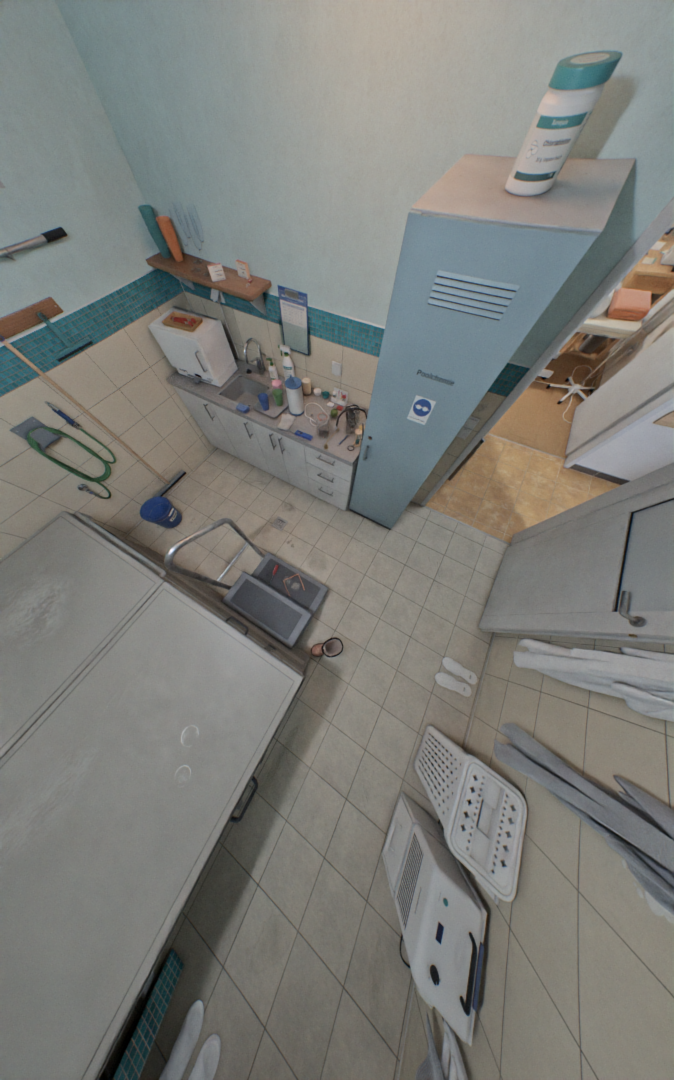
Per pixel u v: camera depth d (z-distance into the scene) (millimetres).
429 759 1543
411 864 1220
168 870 867
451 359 898
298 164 1048
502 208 660
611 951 828
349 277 1241
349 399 1841
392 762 1630
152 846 888
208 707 1043
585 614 1218
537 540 1888
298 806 1555
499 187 715
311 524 2392
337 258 1208
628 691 938
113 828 907
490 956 1077
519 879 1086
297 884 1433
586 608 1230
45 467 1647
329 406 1838
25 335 1344
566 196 666
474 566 2176
